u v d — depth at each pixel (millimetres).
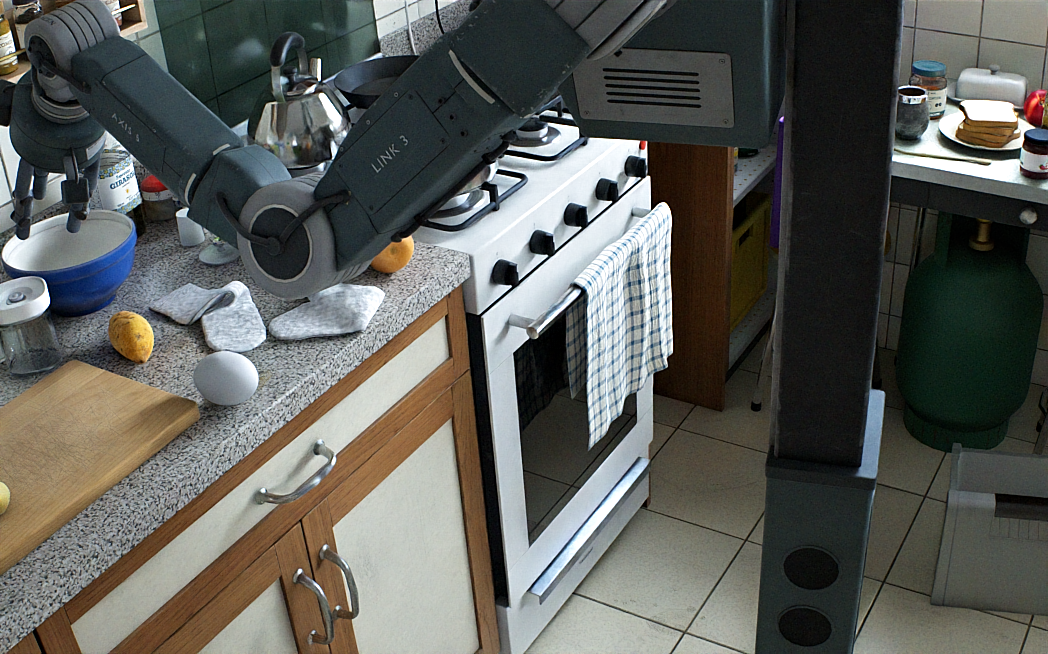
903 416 2830
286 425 1461
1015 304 2485
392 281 1640
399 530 1754
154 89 1035
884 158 1034
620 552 2485
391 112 920
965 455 2351
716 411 2895
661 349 2199
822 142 1043
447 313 1725
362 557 1684
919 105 2297
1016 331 2492
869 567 2395
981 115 2293
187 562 1363
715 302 2744
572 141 2061
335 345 1505
